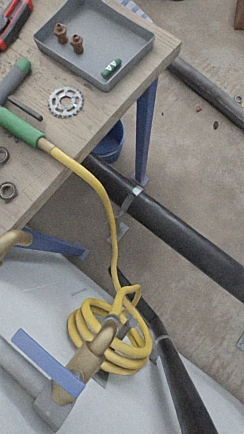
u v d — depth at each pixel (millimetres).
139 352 421
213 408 700
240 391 1091
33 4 518
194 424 320
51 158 444
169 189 1289
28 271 641
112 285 1188
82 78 479
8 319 369
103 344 254
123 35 499
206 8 1542
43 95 471
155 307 1169
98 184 446
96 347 253
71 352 422
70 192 1284
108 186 896
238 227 1249
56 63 487
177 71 1372
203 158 1325
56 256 1080
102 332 262
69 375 225
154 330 841
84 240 1233
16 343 231
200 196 1282
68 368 248
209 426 316
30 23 509
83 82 477
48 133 455
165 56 491
